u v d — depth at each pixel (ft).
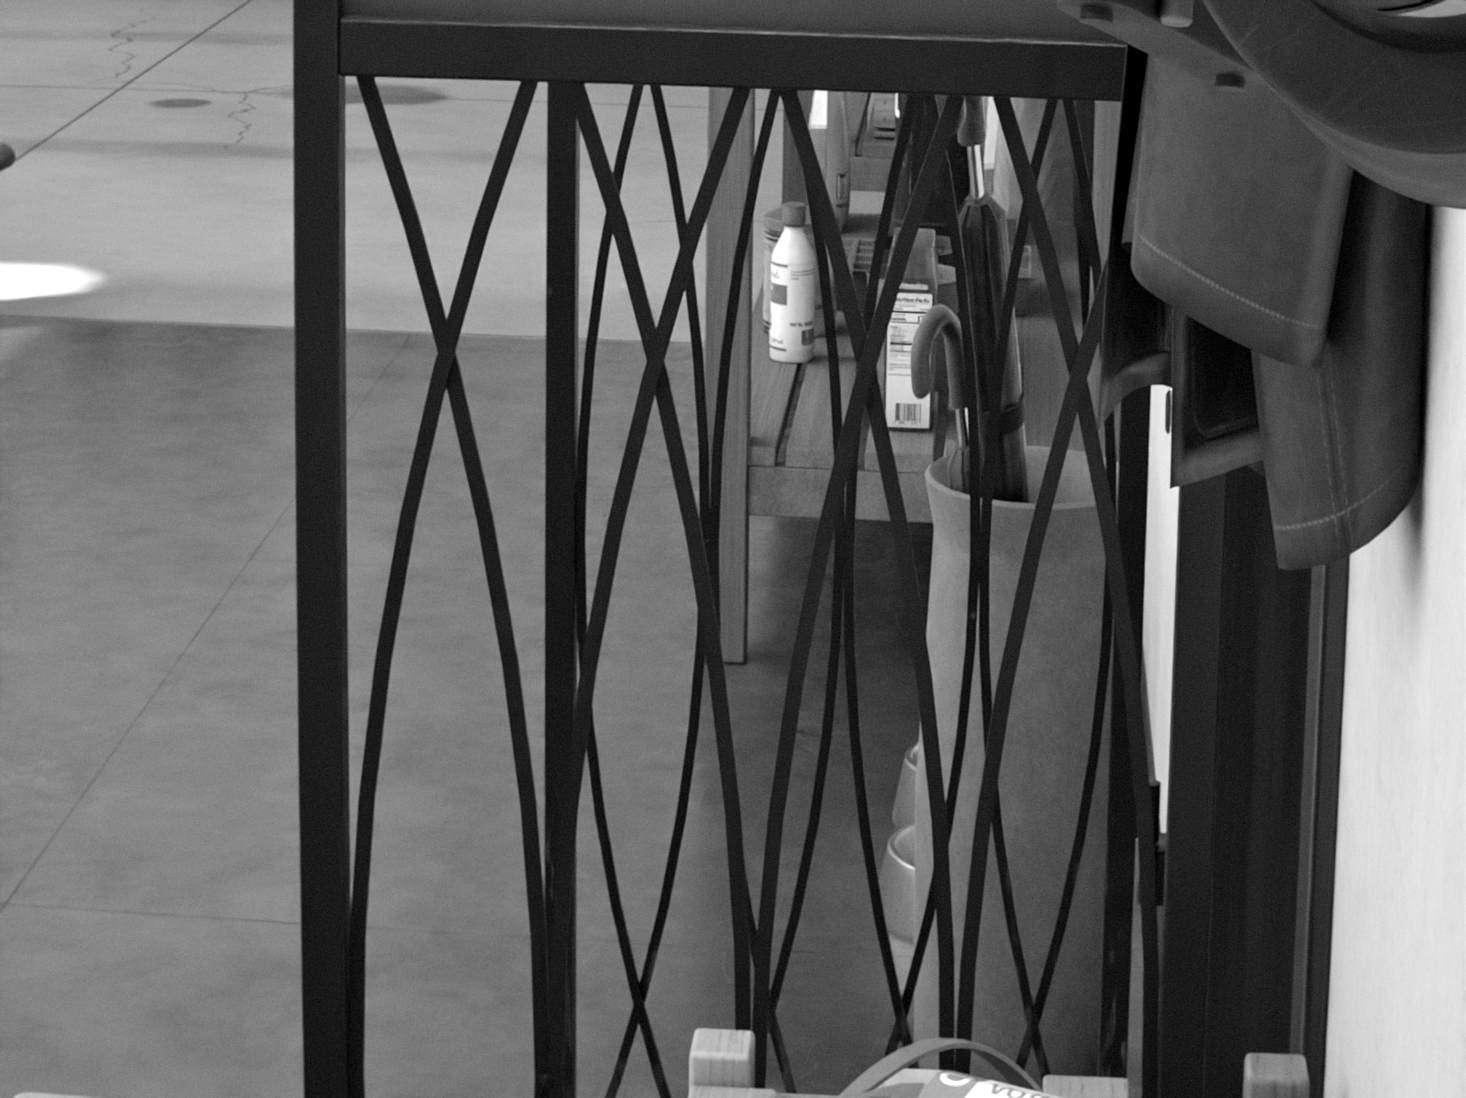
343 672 6.060
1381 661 5.258
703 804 12.942
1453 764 4.383
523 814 6.108
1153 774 12.625
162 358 19.103
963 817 10.363
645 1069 10.762
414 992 11.248
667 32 5.844
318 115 5.882
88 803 12.721
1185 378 4.924
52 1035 10.811
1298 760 9.210
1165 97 4.656
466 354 19.381
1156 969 6.115
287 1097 10.474
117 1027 10.891
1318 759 5.837
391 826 12.626
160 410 18.054
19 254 21.512
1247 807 9.237
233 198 23.313
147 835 12.447
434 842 12.494
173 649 14.422
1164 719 12.090
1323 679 5.814
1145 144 4.713
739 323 14.256
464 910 11.910
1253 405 5.038
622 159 9.170
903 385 14.624
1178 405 4.923
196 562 15.577
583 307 20.543
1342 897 5.735
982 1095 2.662
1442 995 4.413
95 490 16.613
